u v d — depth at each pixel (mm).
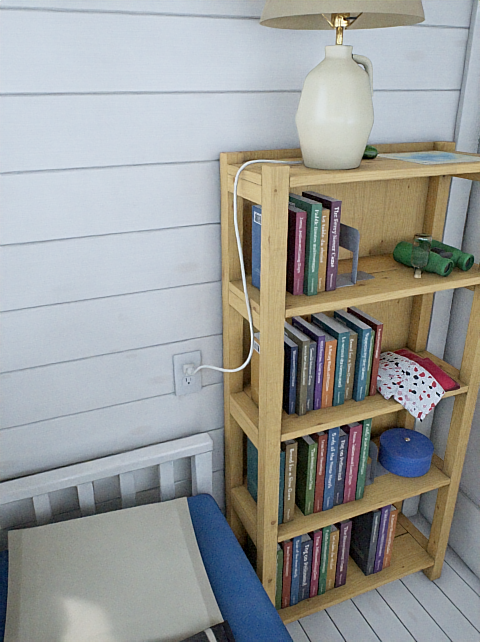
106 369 1268
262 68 1152
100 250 1160
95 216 1130
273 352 1107
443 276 1250
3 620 1053
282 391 1227
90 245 1148
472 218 1498
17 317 1143
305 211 1090
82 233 1132
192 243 1237
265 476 1226
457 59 1332
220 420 1455
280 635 1023
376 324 1270
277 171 963
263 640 1013
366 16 1097
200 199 1206
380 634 1510
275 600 1462
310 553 1446
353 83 983
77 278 1163
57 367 1219
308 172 1023
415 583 1664
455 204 1476
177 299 1273
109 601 976
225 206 1184
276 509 1280
